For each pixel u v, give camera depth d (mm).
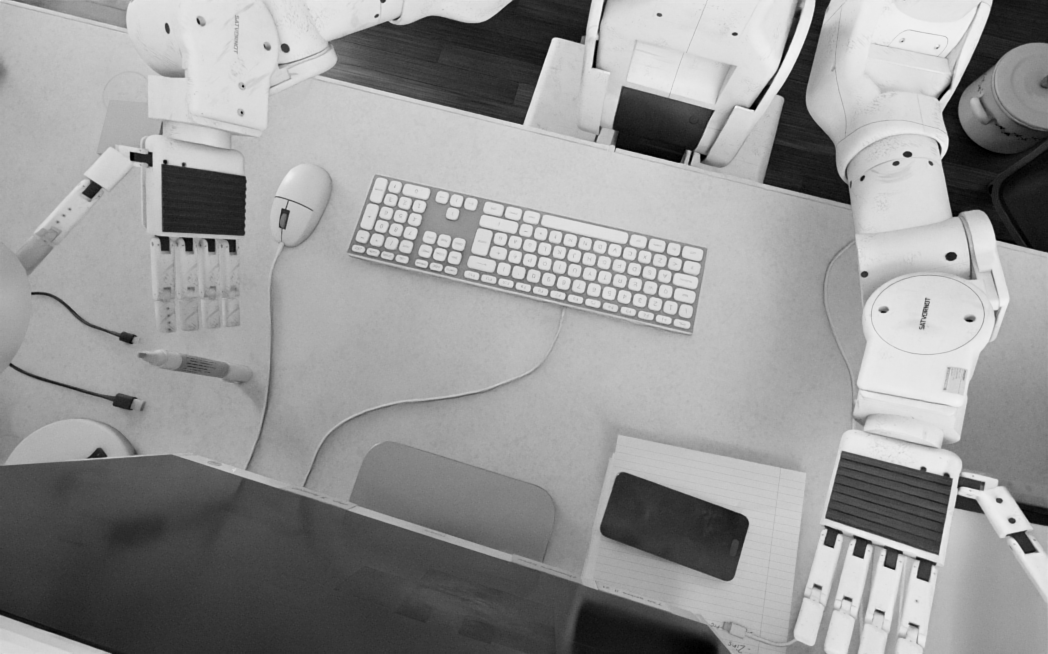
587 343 624
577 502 594
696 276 627
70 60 701
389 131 675
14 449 616
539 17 1559
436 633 294
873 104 510
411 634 284
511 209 645
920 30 515
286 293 642
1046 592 335
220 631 233
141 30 429
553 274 626
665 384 614
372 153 670
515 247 633
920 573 376
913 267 445
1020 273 628
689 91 619
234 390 623
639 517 562
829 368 614
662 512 563
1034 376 608
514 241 635
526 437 607
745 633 544
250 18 431
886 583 379
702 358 619
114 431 607
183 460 500
